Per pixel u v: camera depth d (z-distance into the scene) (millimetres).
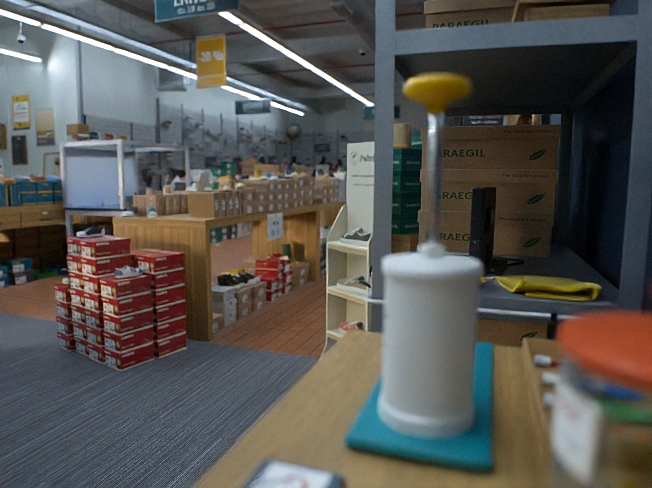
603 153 1295
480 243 1040
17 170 9774
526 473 402
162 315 2834
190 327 3176
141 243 3223
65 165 5172
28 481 1625
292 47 10469
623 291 794
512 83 1249
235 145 14763
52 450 1828
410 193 2526
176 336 2929
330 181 5425
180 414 2151
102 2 8064
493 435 465
